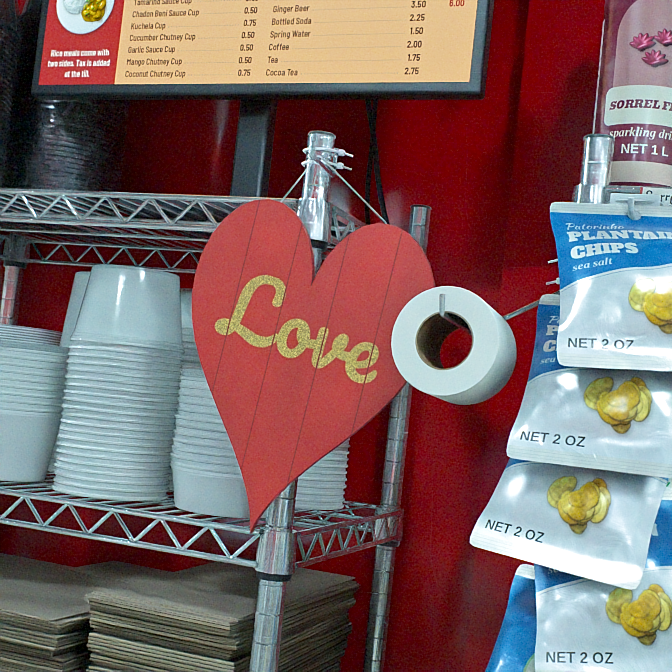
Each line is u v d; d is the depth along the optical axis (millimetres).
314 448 896
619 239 781
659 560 751
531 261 1200
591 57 1198
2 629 1029
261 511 909
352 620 1268
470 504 1231
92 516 1417
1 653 1040
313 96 1090
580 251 779
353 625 1267
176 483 1016
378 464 1275
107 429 1135
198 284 947
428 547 1244
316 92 1083
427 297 791
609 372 756
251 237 932
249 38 1115
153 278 1063
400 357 791
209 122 1410
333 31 1081
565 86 1205
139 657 988
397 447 1236
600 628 734
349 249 898
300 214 946
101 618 1001
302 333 908
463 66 1029
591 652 734
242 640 963
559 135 1202
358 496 1280
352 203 1318
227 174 1393
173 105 1432
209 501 990
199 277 947
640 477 743
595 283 758
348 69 1071
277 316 917
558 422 757
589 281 761
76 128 1293
